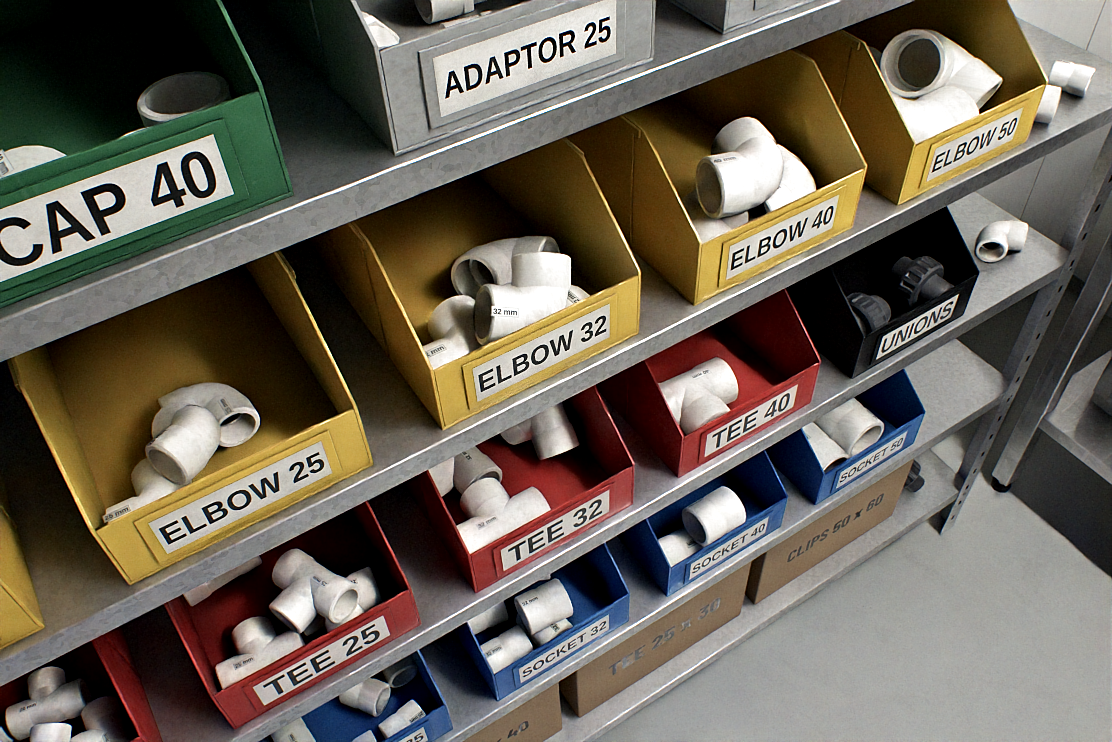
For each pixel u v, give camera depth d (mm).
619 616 1278
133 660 987
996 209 1444
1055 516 1883
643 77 683
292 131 647
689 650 1572
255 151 562
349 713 1227
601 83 674
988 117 1003
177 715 948
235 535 759
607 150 933
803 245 954
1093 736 1584
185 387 814
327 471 770
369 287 830
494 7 750
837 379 1221
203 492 708
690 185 1044
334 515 798
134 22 758
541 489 1116
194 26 635
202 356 892
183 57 716
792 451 1412
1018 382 1556
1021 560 1819
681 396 1136
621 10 644
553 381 859
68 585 732
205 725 940
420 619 999
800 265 960
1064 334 1617
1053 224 2178
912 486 1747
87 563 745
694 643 1574
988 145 1035
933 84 1026
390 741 1136
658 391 1068
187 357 892
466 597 1027
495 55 610
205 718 945
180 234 569
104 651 869
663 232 907
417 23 737
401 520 1098
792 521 1407
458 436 825
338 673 973
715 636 1587
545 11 611
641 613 1314
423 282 951
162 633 1010
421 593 1033
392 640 994
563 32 629
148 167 529
